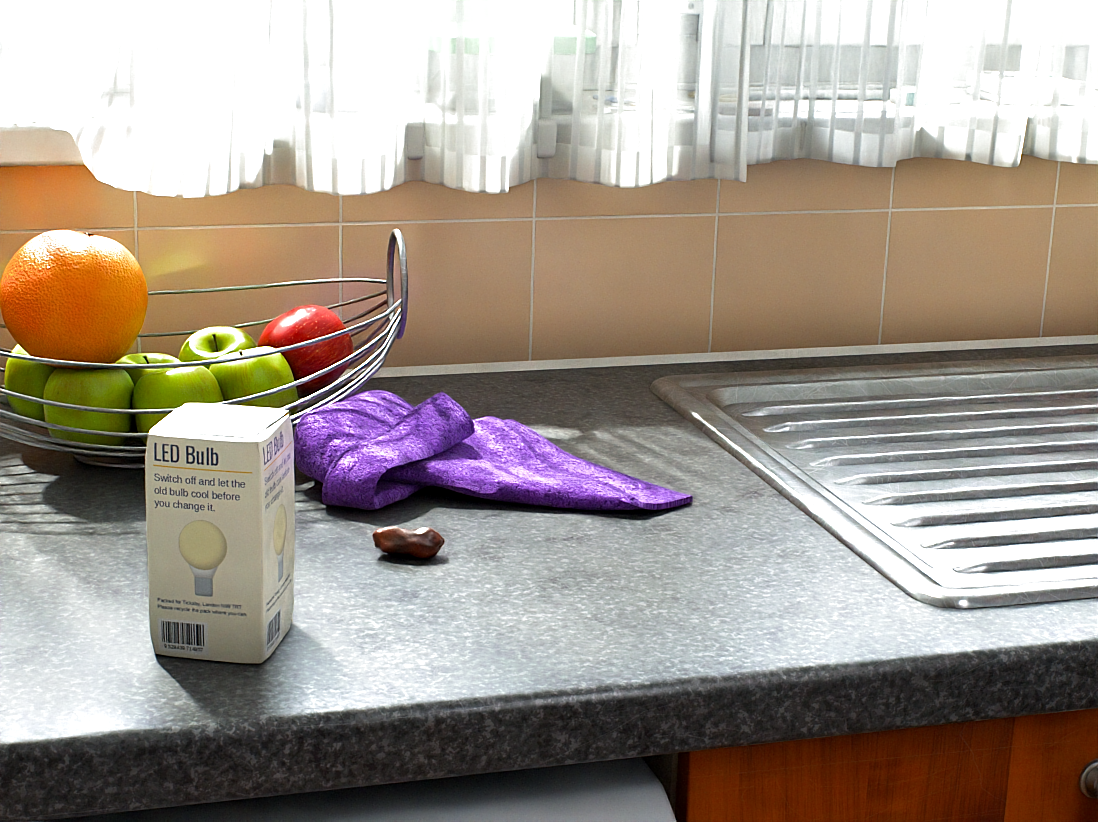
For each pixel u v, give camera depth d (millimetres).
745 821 1033
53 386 1241
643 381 1514
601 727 963
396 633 1019
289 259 1462
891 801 1056
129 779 900
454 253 1498
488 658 992
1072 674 1035
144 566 1101
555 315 1536
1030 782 1079
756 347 1593
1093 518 1254
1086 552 1177
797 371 1533
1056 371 1576
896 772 1052
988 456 1377
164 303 1445
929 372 1555
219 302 1457
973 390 1546
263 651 974
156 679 955
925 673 1009
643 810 990
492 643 1010
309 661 981
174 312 1449
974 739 1060
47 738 890
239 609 966
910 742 1049
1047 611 1076
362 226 1471
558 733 957
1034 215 1631
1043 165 1620
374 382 1488
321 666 976
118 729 901
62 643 994
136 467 1265
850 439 1393
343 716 925
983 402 1511
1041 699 1034
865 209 1586
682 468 1305
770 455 1332
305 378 1227
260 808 967
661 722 972
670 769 1036
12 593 1057
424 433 1238
